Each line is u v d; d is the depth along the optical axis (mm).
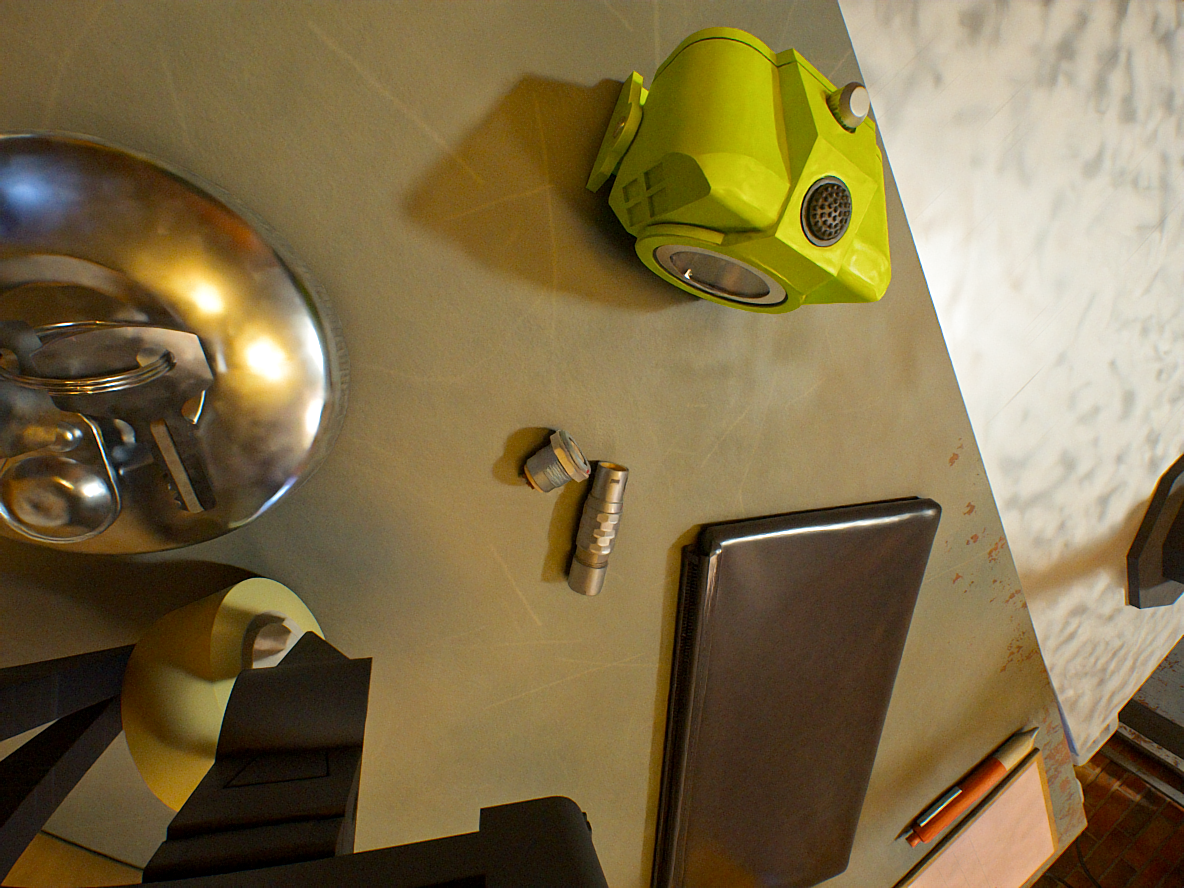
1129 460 402
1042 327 314
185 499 105
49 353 79
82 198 90
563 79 134
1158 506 432
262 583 132
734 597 200
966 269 276
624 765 220
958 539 260
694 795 223
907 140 238
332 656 104
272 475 117
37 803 84
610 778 219
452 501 157
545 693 192
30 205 87
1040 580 405
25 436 82
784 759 246
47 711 86
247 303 104
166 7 104
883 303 196
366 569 154
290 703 69
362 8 115
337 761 65
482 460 157
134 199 94
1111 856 1860
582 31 133
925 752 314
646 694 212
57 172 89
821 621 226
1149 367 373
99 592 130
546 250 145
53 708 87
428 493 154
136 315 98
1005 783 369
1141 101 289
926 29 225
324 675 73
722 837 245
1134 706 1842
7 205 86
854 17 211
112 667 102
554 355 155
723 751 224
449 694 177
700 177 92
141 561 132
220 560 138
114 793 146
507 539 168
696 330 170
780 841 266
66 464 96
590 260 151
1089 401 356
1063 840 473
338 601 153
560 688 194
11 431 79
